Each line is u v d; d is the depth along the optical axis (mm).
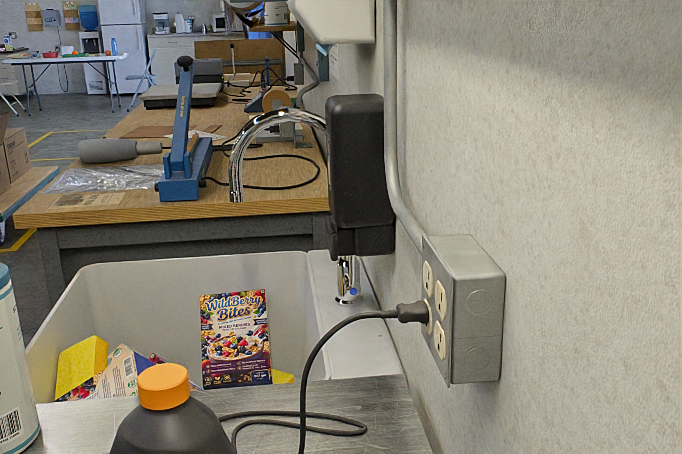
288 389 897
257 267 1496
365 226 1013
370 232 1021
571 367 430
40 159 6432
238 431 813
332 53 1823
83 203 1720
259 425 823
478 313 547
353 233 1025
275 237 1827
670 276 315
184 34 10540
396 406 853
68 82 11150
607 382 383
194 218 1703
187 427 481
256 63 5185
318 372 1150
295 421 829
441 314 566
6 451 767
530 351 499
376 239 1025
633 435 358
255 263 1493
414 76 834
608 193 369
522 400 523
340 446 780
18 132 4929
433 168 765
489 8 544
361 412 843
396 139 910
